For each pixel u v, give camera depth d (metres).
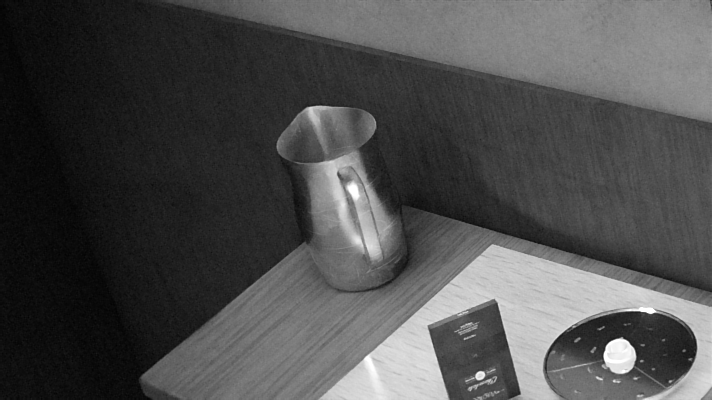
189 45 2.611
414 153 2.417
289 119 2.553
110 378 3.217
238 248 2.823
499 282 2.282
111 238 3.068
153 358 3.210
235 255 2.840
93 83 2.835
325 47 2.415
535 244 2.341
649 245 2.226
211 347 2.283
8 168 2.963
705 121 2.074
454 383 2.048
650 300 2.193
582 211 2.270
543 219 2.325
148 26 2.652
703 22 1.996
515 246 2.346
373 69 2.376
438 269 2.335
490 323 2.032
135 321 3.176
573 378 2.074
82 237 3.112
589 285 2.242
